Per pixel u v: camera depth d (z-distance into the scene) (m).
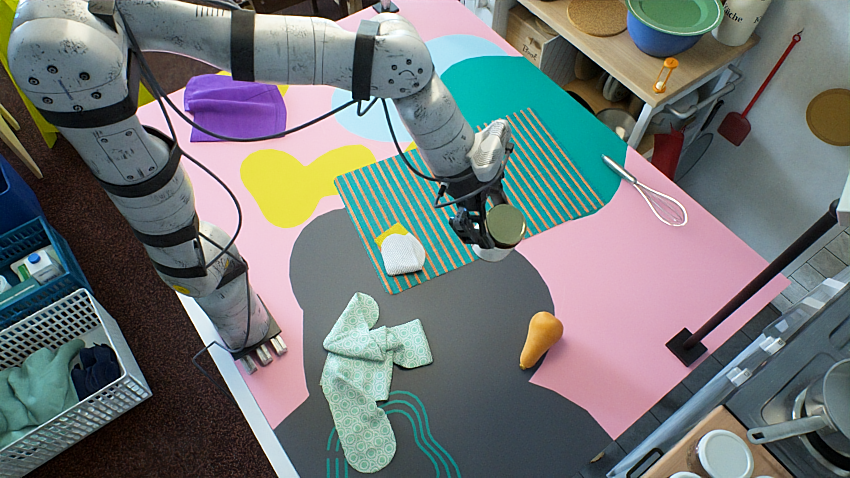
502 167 0.698
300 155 1.401
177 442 1.826
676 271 1.249
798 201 1.819
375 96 0.618
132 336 2.013
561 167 1.396
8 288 1.995
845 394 1.020
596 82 2.035
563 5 1.694
